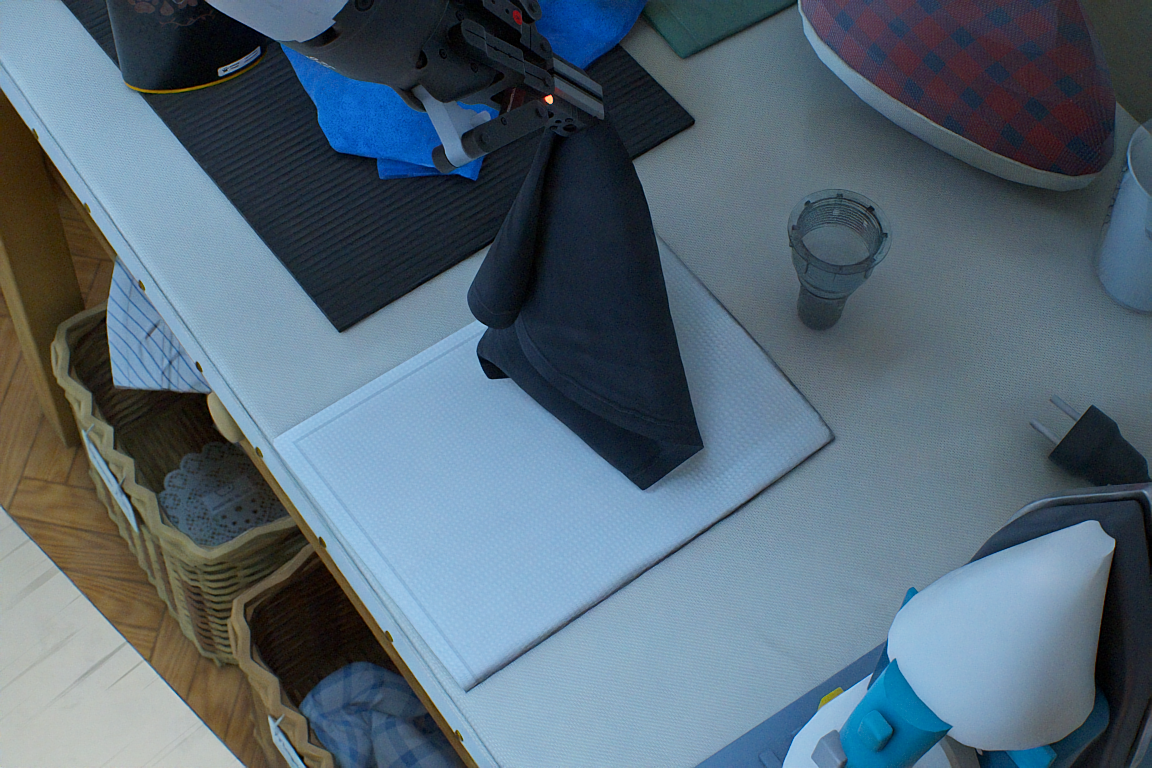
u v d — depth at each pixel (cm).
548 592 103.4
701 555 105.4
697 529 105.8
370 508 105.3
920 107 115.7
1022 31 114.1
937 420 110.4
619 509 106.2
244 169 116.6
